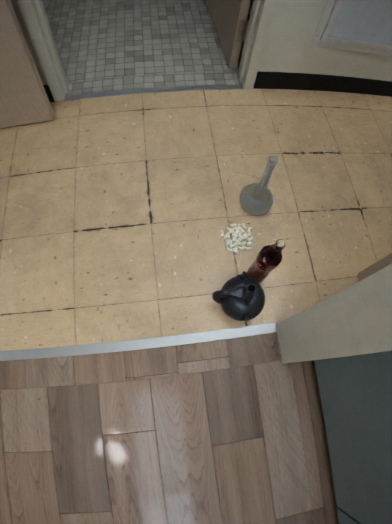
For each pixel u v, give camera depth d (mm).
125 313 1124
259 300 1068
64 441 968
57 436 971
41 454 946
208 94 1487
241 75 1488
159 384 1056
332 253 1260
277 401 1064
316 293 1200
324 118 1499
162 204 1271
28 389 1011
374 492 670
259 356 1110
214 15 1626
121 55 1548
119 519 901
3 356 1035
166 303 1146
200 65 1555
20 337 1064
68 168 1297
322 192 1350
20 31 939
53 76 1274
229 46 1470
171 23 1672
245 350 1113
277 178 1353
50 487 913
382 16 1134
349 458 798
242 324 1142
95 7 1701
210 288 1176
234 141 1400
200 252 1218
